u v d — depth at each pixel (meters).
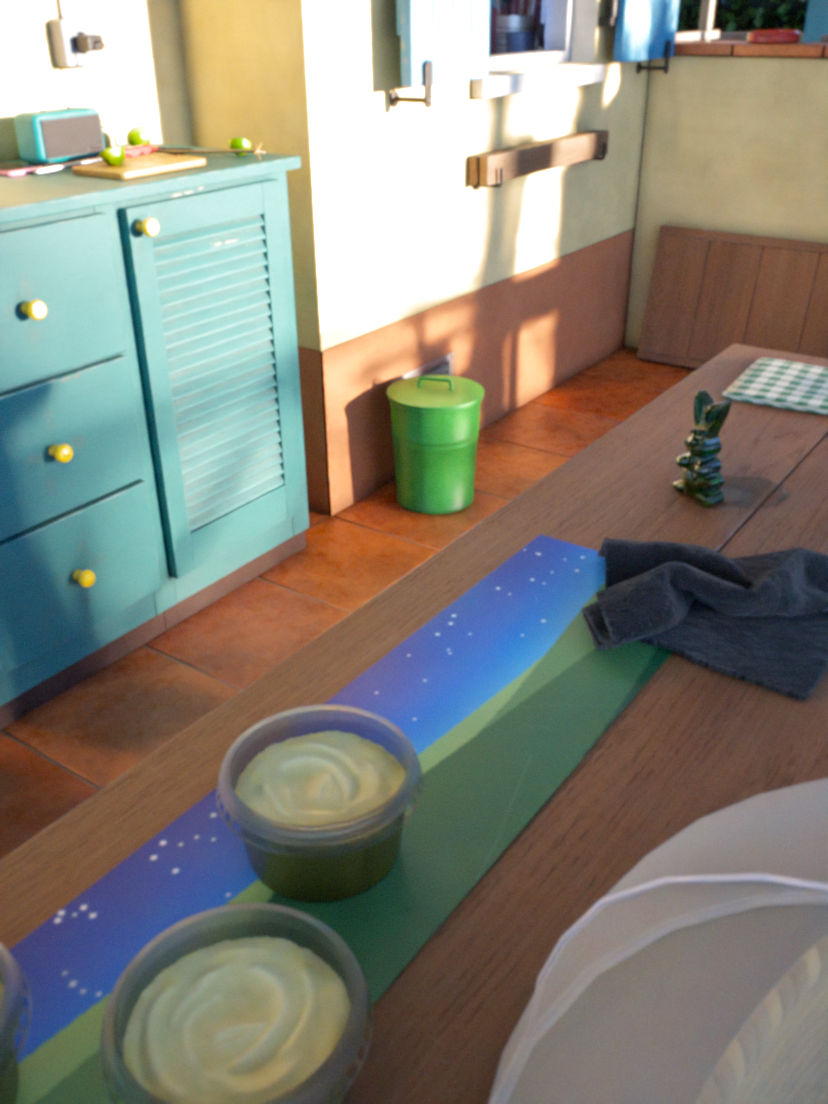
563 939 0.376
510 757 0.576
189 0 2.161
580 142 2.952
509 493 2.643
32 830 1.582
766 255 3.292
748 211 3.313
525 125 2.797
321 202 2.204
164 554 1.999
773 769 0.566
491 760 0.573
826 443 0.978
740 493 0.879
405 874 0.499
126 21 2.091
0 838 1.567
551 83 2.773
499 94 2.581
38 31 1.941
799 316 3.272
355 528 2.476
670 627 0.668
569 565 0.770
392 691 0.631
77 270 1.638
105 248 1.670
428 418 2.404
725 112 3.234
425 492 2.509
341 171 2.230
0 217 1.493
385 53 2.244
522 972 0.450
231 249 1.912
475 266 2.781
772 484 0.896
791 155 3.172
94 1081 0.405
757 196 3.278
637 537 0.811
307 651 0.673
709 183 3.349
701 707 0.616
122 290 1.745
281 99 2.125
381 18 2.203
